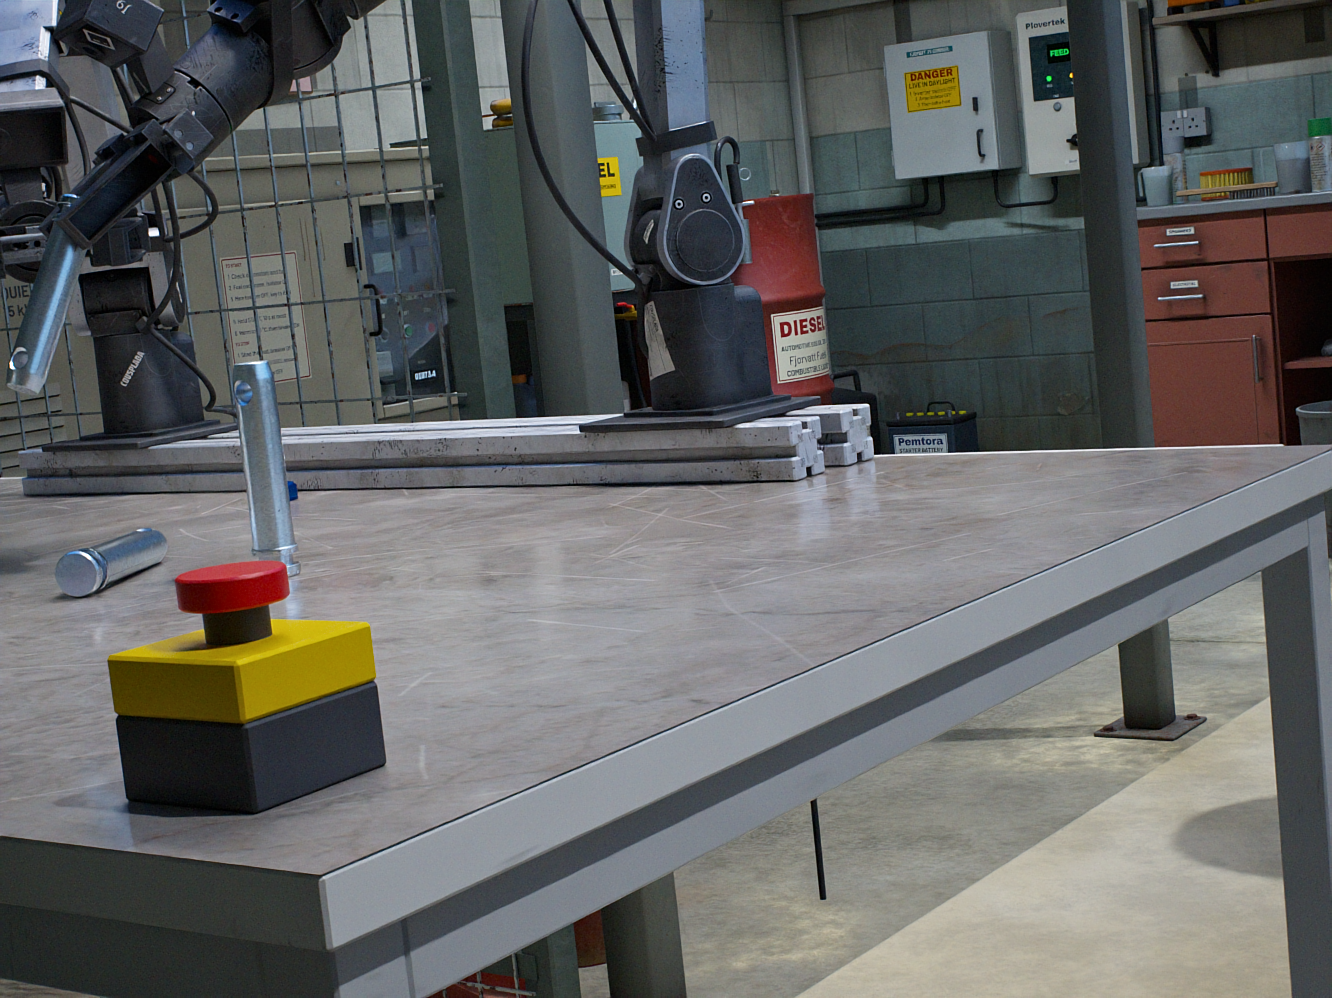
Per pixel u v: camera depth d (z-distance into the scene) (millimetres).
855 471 1556
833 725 946
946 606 1018
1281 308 6301
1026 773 3723
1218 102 6874
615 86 1509
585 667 964
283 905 697
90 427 4099
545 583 1205
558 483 1655
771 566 1183
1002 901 3073
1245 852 3177
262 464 1320
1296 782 1438
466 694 934
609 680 931
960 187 7436
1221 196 6630
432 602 1182
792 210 6481
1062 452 1541
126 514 1774
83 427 4086
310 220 4560
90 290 1950
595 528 1404
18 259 1528
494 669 981
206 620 799
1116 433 3843
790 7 7660
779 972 2882
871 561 1165
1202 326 6390
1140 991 2683
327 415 4593
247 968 727
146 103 1448
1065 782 3642
